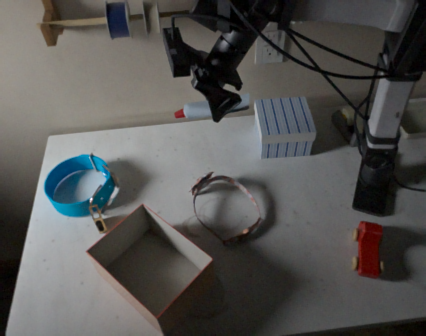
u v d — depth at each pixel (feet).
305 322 2.458
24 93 3.273
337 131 3.518
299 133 3.109
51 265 2.756
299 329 2.432
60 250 2.830
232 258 2.752
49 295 2.617
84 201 2.882
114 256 2.739
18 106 3.365
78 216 2.985
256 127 3.469
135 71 3.237
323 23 3.105
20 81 3.181
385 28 2.078
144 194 3.130
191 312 2.518
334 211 2.977
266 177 3.205
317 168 3.251
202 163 3.321
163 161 3.348
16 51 2.980
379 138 2.648
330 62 3.399
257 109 3.297
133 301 2.374
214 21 2.158
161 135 3.548
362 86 3.648
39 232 2.932
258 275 2.666
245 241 2.835
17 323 2.504
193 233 2.889
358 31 3.198
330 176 3.193
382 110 2.506
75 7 2.779
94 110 3.493
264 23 2.090
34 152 3.794
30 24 2.834
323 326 2.439
